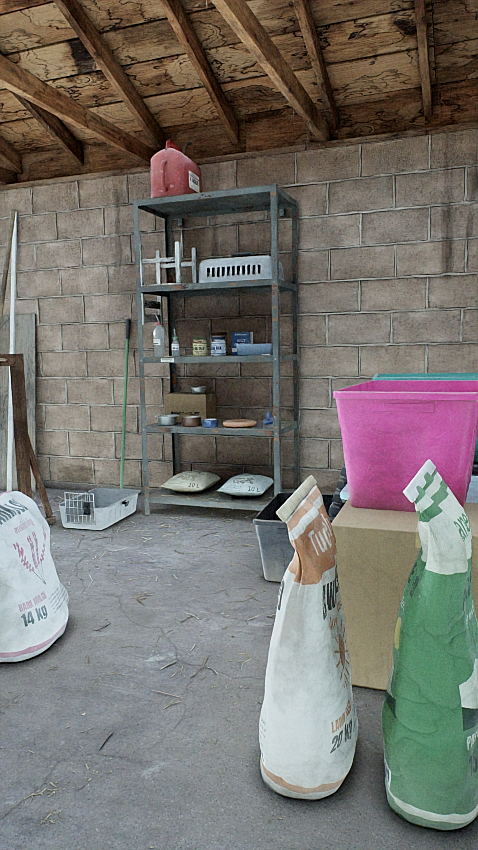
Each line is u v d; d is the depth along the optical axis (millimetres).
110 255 4432
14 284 4644
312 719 1419
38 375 4770
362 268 3842
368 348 3888
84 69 3795
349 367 3943
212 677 2013
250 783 1519
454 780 1315
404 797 1368
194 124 4180
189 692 1928
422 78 3427
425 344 3764
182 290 4119
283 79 2938
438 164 3623
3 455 4838
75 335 4613
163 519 3899
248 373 4181
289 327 4046
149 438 4503
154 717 1800
